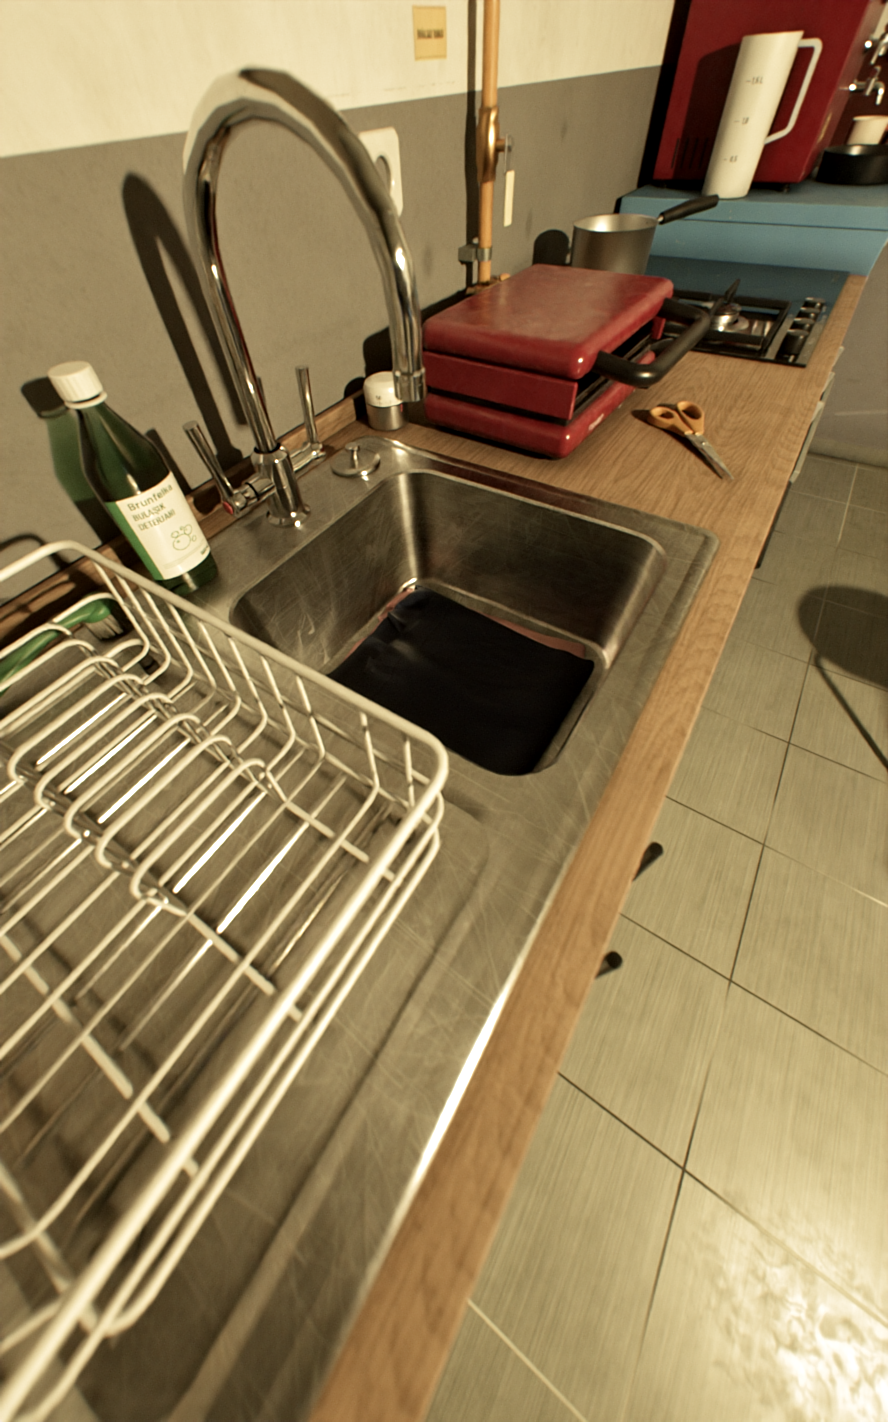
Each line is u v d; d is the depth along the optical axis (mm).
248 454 624
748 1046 953
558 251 1068
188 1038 250
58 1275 201
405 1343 200
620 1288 774
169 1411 195
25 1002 285
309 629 602
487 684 588
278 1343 200
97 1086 260
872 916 1082
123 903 317
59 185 381
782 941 1060
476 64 670
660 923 1094
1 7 323
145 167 420
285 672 425
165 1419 194
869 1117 882
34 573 477
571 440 585
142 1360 203
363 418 731
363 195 282
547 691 565
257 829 318
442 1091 245
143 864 231
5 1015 282
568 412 555
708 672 406
